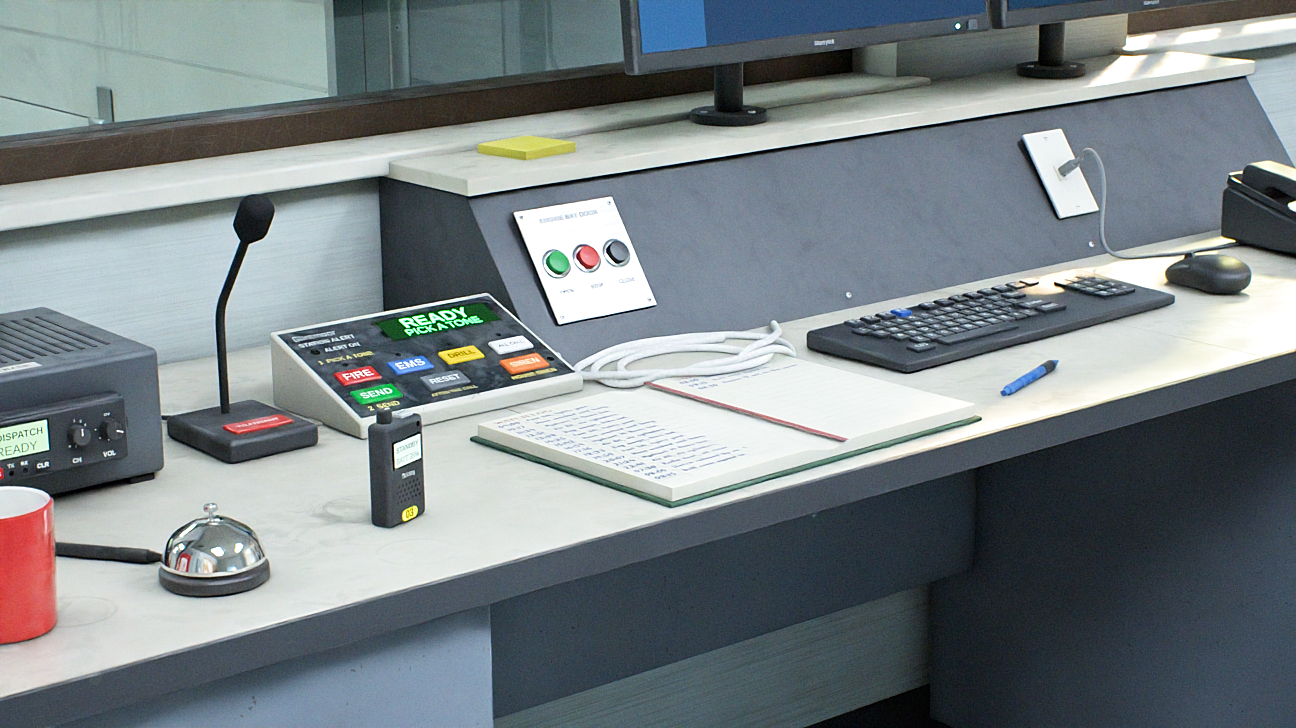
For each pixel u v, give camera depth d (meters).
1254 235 3.020
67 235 2.459
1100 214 2.970
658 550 2.036
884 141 2.908
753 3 2.665
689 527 2.053
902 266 2.827
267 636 1.806
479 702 1.977
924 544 3.208
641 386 2.442
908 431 2.249
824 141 2.856
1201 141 3.215
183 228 2.540
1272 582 2.895
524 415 2.281
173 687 1.763
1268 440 2.863
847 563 3.122
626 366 2.519
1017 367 2.494
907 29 2.815
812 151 2.839
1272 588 2.896
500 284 2.527
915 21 2.821
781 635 3.215
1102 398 2.376
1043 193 3.010
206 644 1.774
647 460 2.141
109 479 2.123
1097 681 3.142
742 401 2.320
